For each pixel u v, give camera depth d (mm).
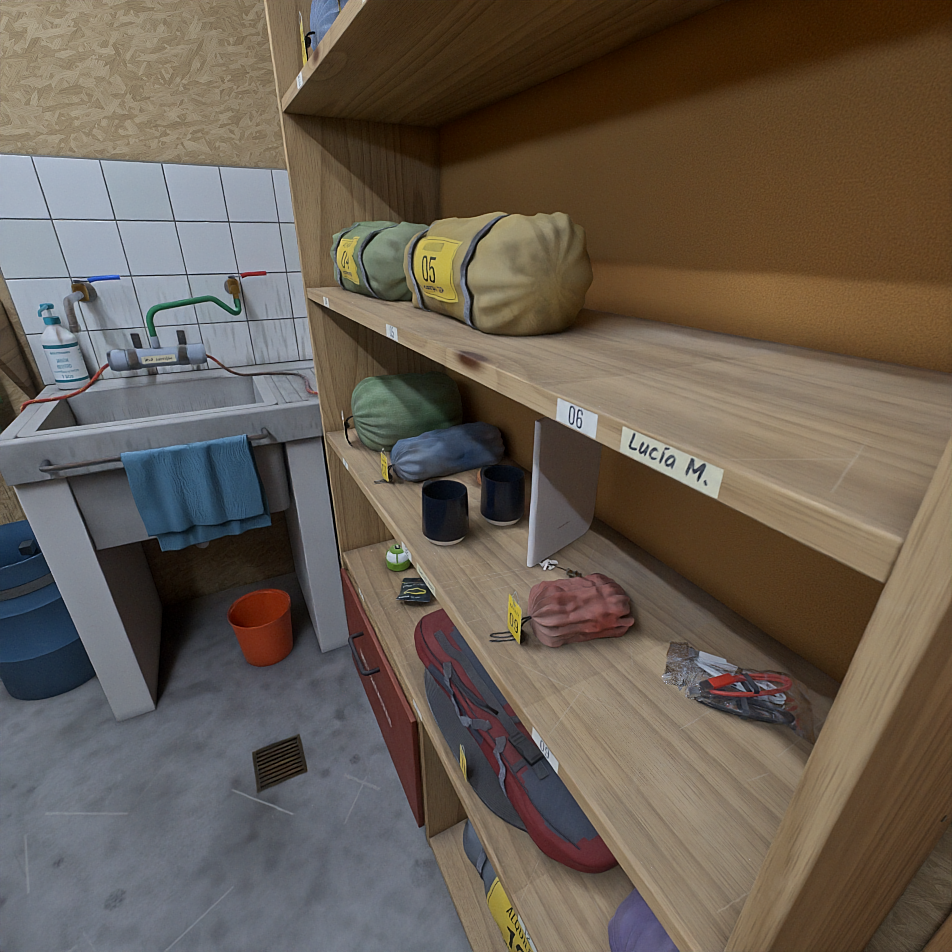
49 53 1270
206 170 1495
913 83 423
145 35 1335
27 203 1348
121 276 1501
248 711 1521
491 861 761
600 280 797
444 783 1111
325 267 1172
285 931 1039
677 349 528
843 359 486
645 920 613
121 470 1244
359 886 1111
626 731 523
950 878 525
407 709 1051
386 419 1138
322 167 1093
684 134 618
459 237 630
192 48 1387
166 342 1615
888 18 429
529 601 654
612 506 880
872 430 306
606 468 874
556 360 479
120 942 1022
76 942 1022
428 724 962
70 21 1265
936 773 330
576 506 818
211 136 1477
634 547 834
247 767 1360
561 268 563
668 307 691
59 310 1463
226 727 1472
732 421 320
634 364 465
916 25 414
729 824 440
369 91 876
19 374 1416
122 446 1191
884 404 354
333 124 1072
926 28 409
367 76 795
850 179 476
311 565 1583
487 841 776
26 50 1250
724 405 351
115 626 1375
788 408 345
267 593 1756
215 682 1620
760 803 456
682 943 372
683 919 378
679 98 615
